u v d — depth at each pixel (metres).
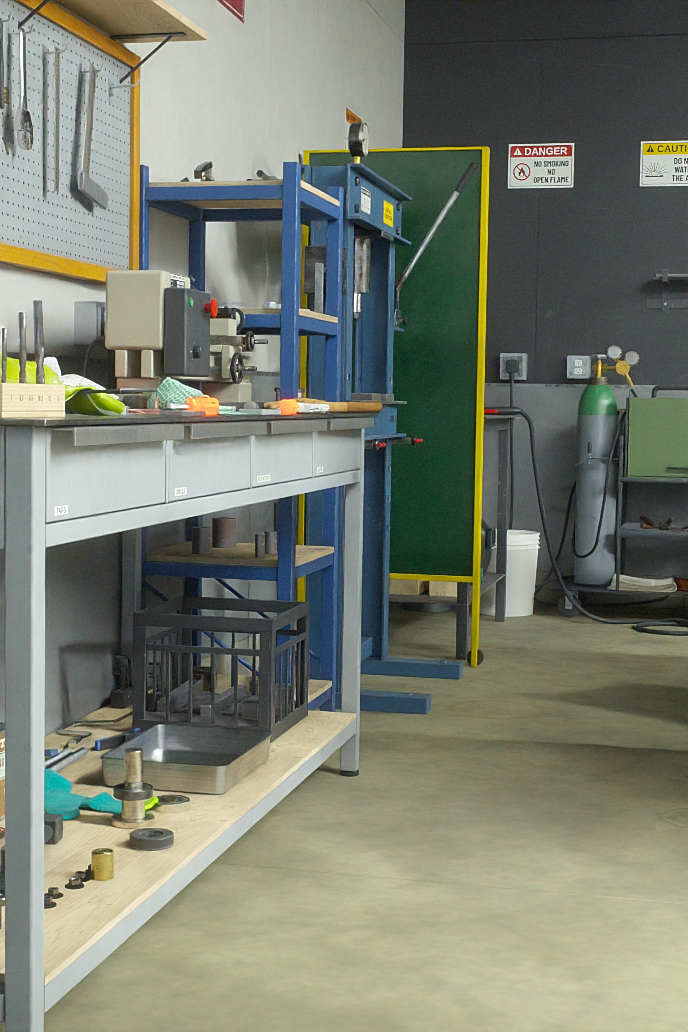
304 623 3.816
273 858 3.205
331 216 4.307
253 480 2.965
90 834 2.780
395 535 5.600
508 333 7.336
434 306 5.516
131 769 2.835
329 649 4.457
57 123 3.443
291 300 3.943
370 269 5.351
